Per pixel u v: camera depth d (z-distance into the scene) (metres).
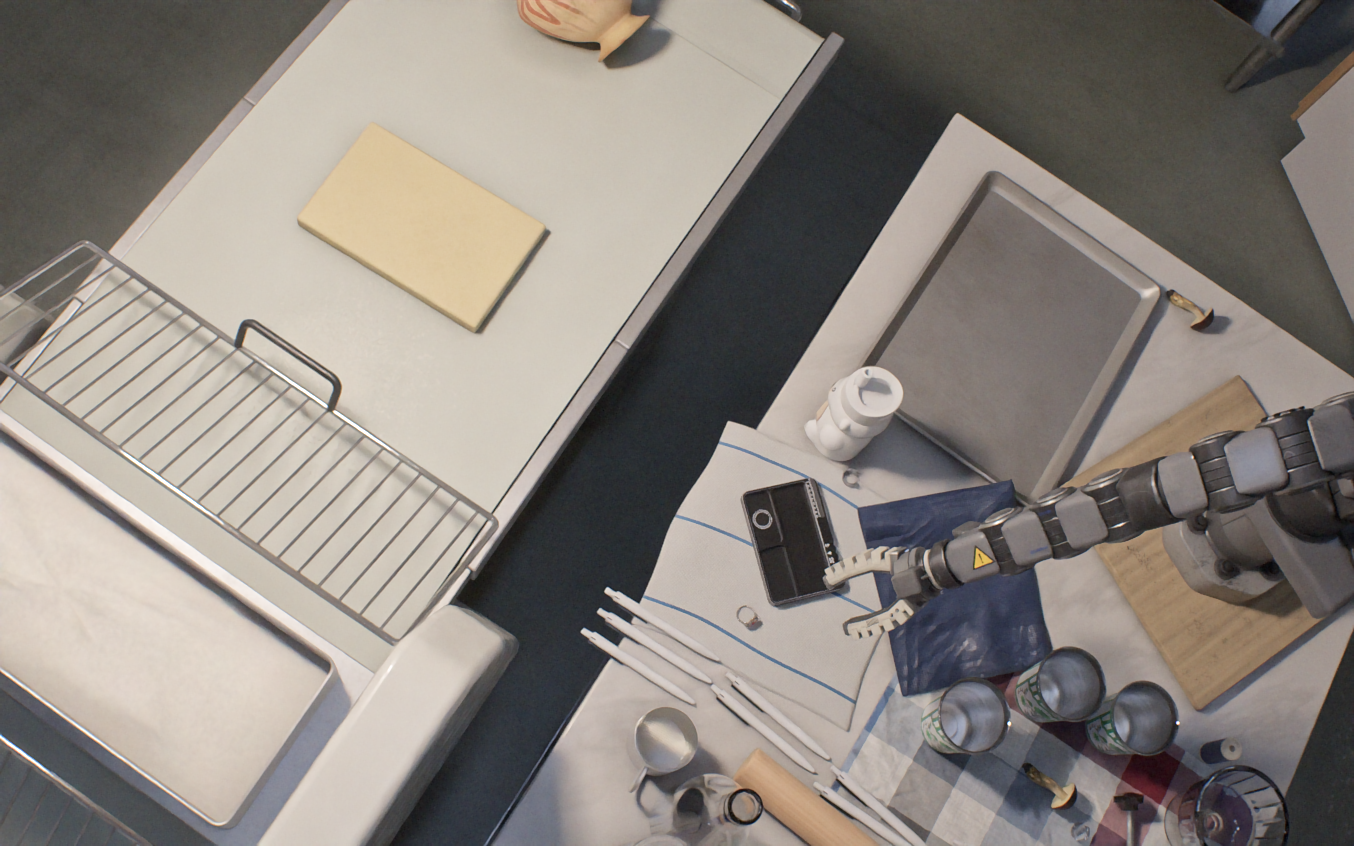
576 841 1.425
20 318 1.429
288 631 1.189
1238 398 1.705
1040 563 1.606
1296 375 1.746
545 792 1.436
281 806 1.190
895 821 1.472
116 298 1.497
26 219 2.419
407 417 1.509
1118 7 2.968
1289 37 2.741
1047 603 1.592
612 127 1.662
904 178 2.736
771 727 1.496
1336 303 2.817
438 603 1.328
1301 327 2.783
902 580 1.279
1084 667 1.499
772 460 1.591
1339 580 1.442
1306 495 1.401
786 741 1.493
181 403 1.473
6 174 2.440
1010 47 2.883
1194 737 1.569
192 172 1.563
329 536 1.327
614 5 1.605
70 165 2.465
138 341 1.486
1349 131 2.689
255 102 1.603
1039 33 2.908
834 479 1.596
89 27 2.559
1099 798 1.527
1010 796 1.512
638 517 2.430
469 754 2.256
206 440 1.465
